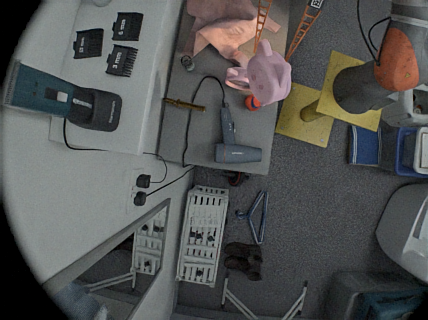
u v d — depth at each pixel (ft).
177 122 2.694
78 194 1.369
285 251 5.509
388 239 4.879
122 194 2.021
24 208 0.914
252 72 1.518
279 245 5.512
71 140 1.049
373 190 5.594
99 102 0.915
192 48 2.717
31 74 0.566
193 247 4.475
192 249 4.544
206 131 2.695
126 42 1.070
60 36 1.005
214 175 5.549
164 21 1.099
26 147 0.912
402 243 4.374
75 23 1.070
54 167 1.126
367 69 2.644
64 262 1.241
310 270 5.500
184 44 2.728
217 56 2.729
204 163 2.682
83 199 1.429
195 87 2.712
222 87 2.698
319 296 5.457
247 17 2.477
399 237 4.546
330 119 5.595
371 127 3.294
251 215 5.529
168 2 1.097
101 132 1.053
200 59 2.725
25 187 0.921
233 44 2.650
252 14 2.434
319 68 5.682
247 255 5.014
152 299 3.338
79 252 1.410
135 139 1.054
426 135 3.982
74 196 1.328
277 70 1.330
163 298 4.097
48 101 0.653
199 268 4.532
